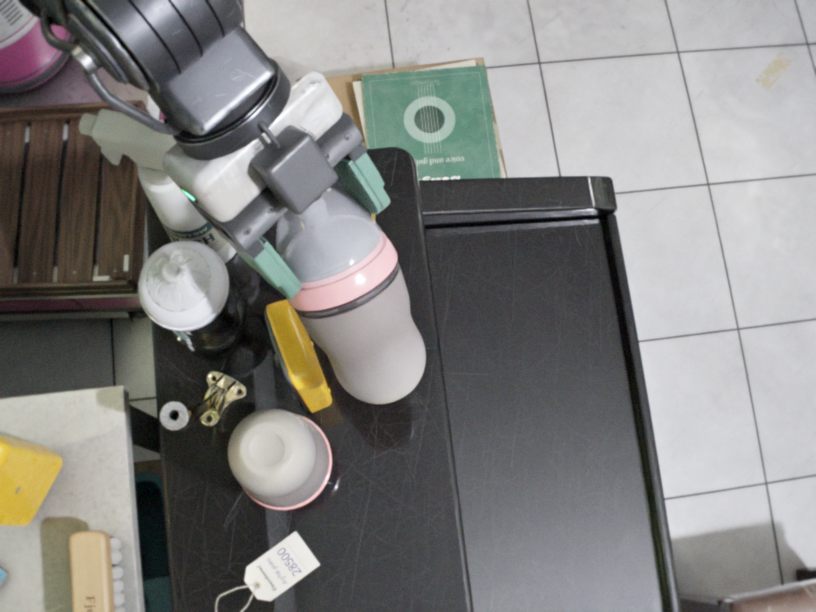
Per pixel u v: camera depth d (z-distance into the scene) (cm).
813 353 178.9
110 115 62.1
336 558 78.5
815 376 177.8
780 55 194.2
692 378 177.4
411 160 87.1
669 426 175.2
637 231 184.3
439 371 82.5
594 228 101.7
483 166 154.5
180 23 42.7
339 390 81.9
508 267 99.0
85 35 42.5
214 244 79.1
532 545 92.0
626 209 185.3
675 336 179.5
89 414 79.8
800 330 179.9
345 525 79.2
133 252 149.5
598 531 93.4
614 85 191.8
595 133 189.1
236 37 46.7
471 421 94.2
